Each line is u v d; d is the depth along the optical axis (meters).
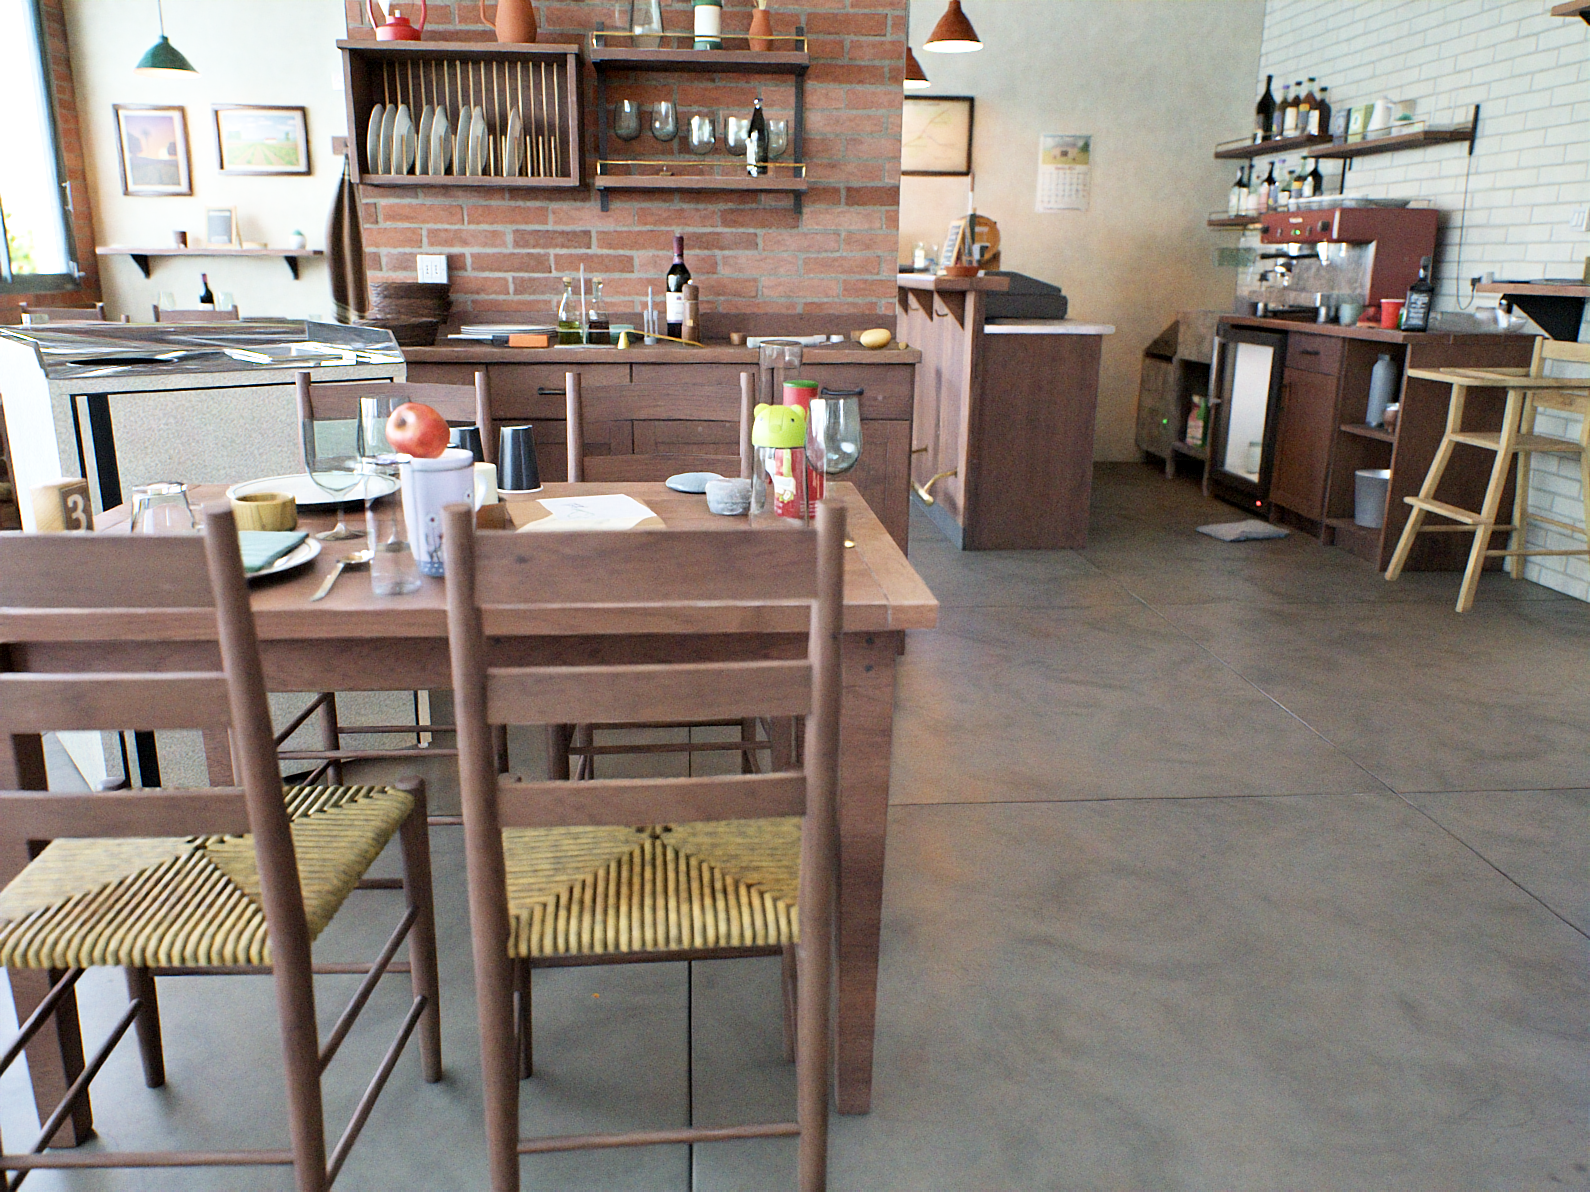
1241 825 2.532
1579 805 2.642
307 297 6.590
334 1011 1.880
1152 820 2.551
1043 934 2.114
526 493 2.046
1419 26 5.180
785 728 2.105
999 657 3.594
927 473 5.577
